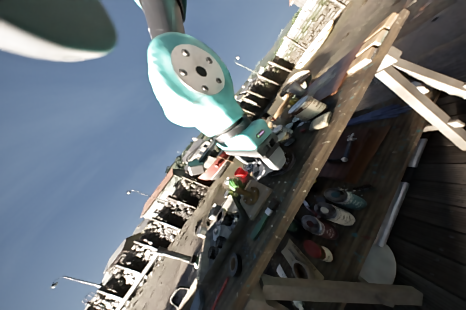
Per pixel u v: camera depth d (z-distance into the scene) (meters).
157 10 0.128
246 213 0.484
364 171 0.572
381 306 0.439
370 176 0.542
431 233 0.444
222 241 0.503
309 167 0.337
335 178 0.646
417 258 0.437
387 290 0.371
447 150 0.531
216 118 0.112
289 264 0.606
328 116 0.390
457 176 0.470
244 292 0.281
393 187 0.457
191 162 0.149
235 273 0.311
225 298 0.305
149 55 0.074
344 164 0.650
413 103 0.452
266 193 0.422
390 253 0.485
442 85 0.472
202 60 0.087
